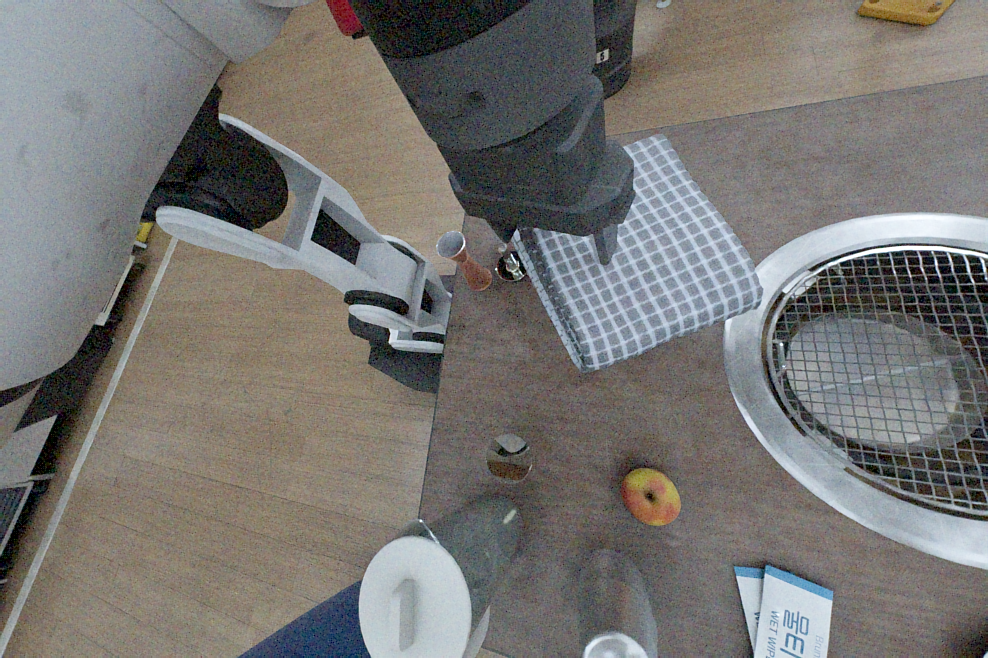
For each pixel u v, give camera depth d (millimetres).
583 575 376
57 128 68
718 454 401
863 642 321
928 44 1135
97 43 66
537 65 120
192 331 1927
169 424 1752
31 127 66
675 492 367
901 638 315
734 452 397
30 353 88
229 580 1362
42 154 69
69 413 2066
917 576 323
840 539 347
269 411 1565
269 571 1317
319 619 801
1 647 1643
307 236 509
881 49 1179
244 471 1505
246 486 1477
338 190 558
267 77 2581
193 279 2081
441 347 1033
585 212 183
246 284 1901
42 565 1734
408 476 1255
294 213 571
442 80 122
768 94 1261
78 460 1892
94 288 93
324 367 1540
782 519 366
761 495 377
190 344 1897
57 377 129
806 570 348
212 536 1453
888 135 447
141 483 1687
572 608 401
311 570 1264
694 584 373
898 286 396
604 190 181
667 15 1529
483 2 101
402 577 259
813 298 458
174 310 2045
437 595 247
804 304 421
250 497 1452
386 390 1398
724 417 410
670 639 365
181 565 1458
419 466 1253
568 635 394
